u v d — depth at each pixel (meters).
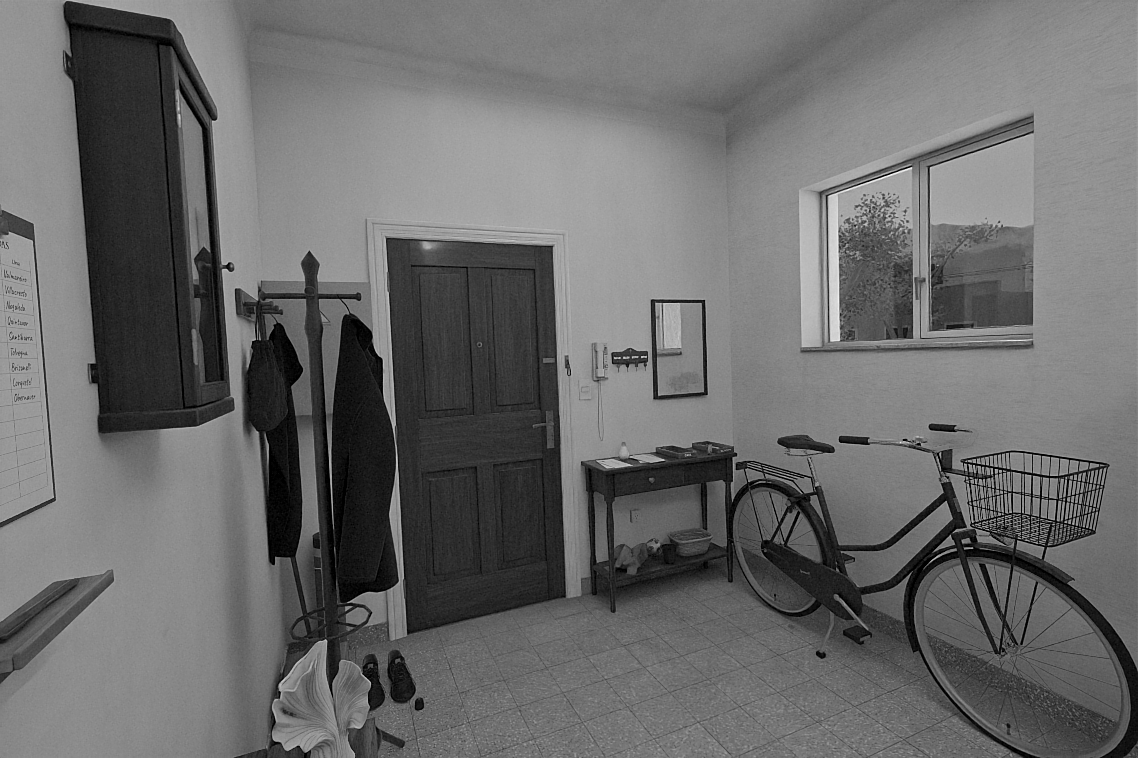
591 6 2.327
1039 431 1.990
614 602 2.920
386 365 2.676
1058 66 1.881
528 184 2.956
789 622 2.750
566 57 2.719
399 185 2.685
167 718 0.952
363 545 1.560
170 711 0.968
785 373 3.121
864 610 2.705
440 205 2.768
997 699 2.105
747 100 3.249
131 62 0.760
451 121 2.779
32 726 0.564
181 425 0.786
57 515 0.635
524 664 2.465
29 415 0.582
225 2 1.918
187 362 0.796
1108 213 1.780
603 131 3.131
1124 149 1.735
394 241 2.685
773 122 3.103
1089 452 1.858
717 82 3.033
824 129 2.785
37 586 0.587
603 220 3.147
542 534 3.064
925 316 2.516
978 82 2.115
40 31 0.659
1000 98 2.048
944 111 2.237
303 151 2.509
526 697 2.226
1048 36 1.902
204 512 1.266
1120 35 1.730
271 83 2.450
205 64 1.545
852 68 2.618
